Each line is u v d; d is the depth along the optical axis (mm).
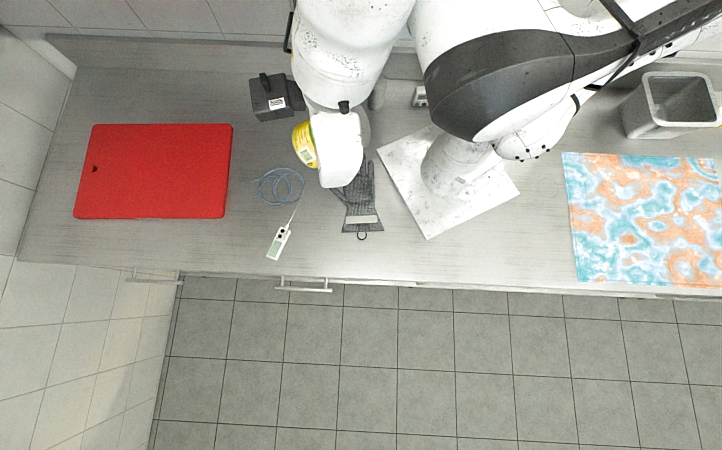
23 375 883
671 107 840
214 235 778
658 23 178
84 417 1095
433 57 213
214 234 778
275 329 1579
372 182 805
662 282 744
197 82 888
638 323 1579
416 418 1478
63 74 959
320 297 1617
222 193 789
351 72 245
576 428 1465
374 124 852
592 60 185
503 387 1509
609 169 816
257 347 1559
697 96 782
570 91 204
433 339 1565
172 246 771
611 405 1488
